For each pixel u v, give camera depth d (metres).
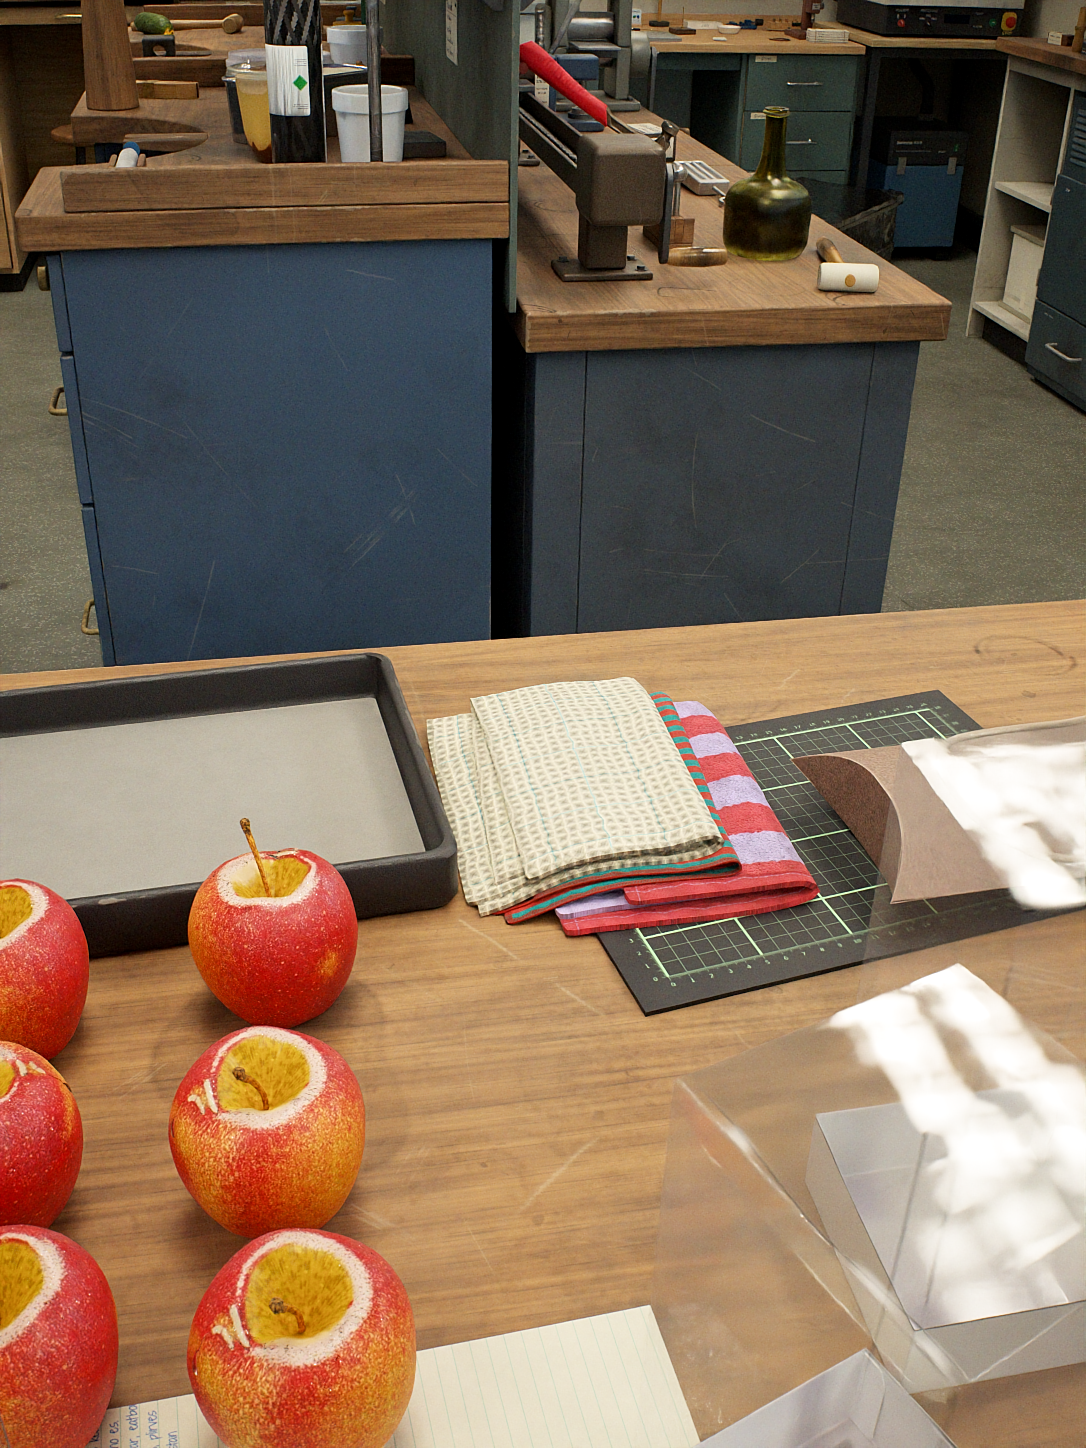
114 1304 0.487
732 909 0.744
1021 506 3.490
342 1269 0.471
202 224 1.777
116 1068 0.646
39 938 0.613
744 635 1.015
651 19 5.365
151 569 2.003
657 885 0.743
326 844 0.782
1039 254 4.342
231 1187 0.526
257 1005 0.642
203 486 1.958
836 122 5.107
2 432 3.759
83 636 2.814
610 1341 0.533
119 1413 0.502
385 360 1.919
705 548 2.160
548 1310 0.544
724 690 0.949
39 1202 0.537
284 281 1.843
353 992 0.693
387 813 0.808
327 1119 0.537
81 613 2.896
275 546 2.021
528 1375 0.520
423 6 2.519
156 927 0.706
